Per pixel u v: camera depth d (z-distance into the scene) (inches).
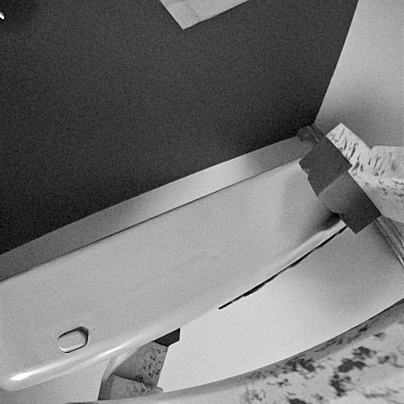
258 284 2.03
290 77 12.47
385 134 11.87
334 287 12.43
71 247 13.63
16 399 8.92
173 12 7.26
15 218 11.58
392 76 9.82
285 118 15.44
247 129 14.76
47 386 9.61
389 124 11.33
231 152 16.01
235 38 9.24
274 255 2.06
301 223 2.24
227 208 2.21
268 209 2.26
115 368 3.16
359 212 2.00
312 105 15.46
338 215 2.34
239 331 11.52
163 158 13.65
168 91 10.22
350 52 11.53
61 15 5.72
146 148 12.45
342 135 1.98
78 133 9.77
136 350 3.41
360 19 9.73
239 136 15.00
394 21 8.07
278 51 10.64
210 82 10.76
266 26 9.21
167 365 10.68
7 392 9.03
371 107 12.03
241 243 2.07
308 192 2.42
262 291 12.51
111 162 12.09
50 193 11.61
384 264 12.89
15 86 6.71
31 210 11.80
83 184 12.33
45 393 9.39
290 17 9.14
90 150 10.83
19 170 9.52
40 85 7.24
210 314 11.97
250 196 2.30
